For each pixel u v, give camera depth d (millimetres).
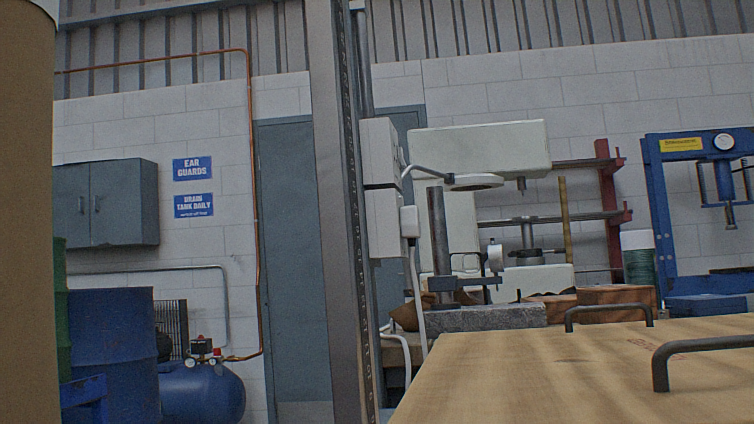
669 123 3535
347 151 253
